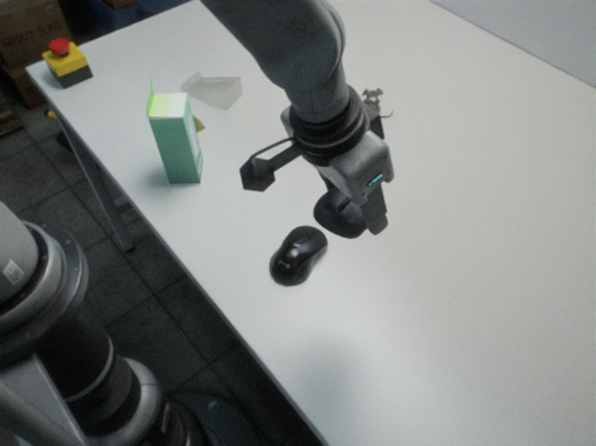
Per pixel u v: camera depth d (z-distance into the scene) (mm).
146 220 899
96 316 1559
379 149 437
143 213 893
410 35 1204
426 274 806
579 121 1013
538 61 1134
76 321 580
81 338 596
